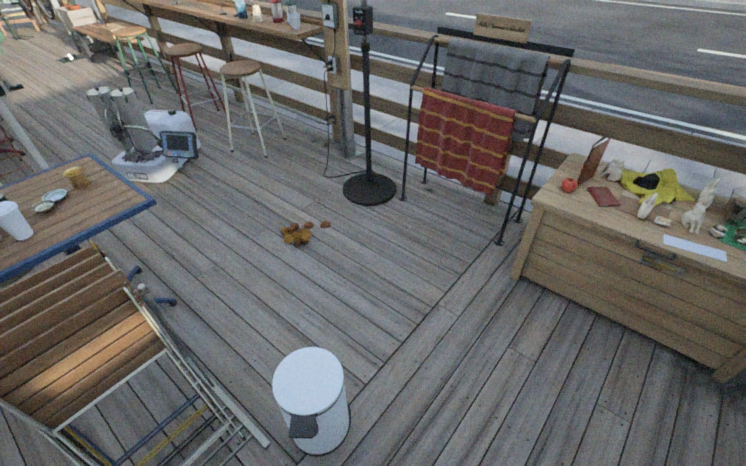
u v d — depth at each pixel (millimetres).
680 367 1805
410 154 3086
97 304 1074
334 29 2616
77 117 4125
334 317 2068
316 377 1349
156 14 4545
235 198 2925
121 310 1142
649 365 1832
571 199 1831
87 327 1082
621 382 1757
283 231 2553
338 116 3374
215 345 1954
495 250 2430
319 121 3242
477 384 1766
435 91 2212
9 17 6807
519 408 1679
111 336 1155
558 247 1937
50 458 1570
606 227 1681
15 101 4513
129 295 1114
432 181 3037
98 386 1199
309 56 3234
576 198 1836
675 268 1599
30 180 1810
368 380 1793
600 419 1636
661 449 1542
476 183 2349
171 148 2825
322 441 1457
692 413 1646
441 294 2171
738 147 1737
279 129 3794
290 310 2111
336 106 3304
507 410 1674
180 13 4188
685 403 1679
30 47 6268
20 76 5188
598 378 1774
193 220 2734
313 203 2853
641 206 1688
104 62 5570
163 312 2120
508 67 2059
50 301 1041
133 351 1244
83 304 1063
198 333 2011
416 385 1769
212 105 4288
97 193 1715
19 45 6380
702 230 1643
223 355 1910
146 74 5134
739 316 1549
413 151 3047
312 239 2550
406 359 1870
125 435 1631
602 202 1785
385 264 2359
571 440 1576
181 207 2853
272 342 1960
